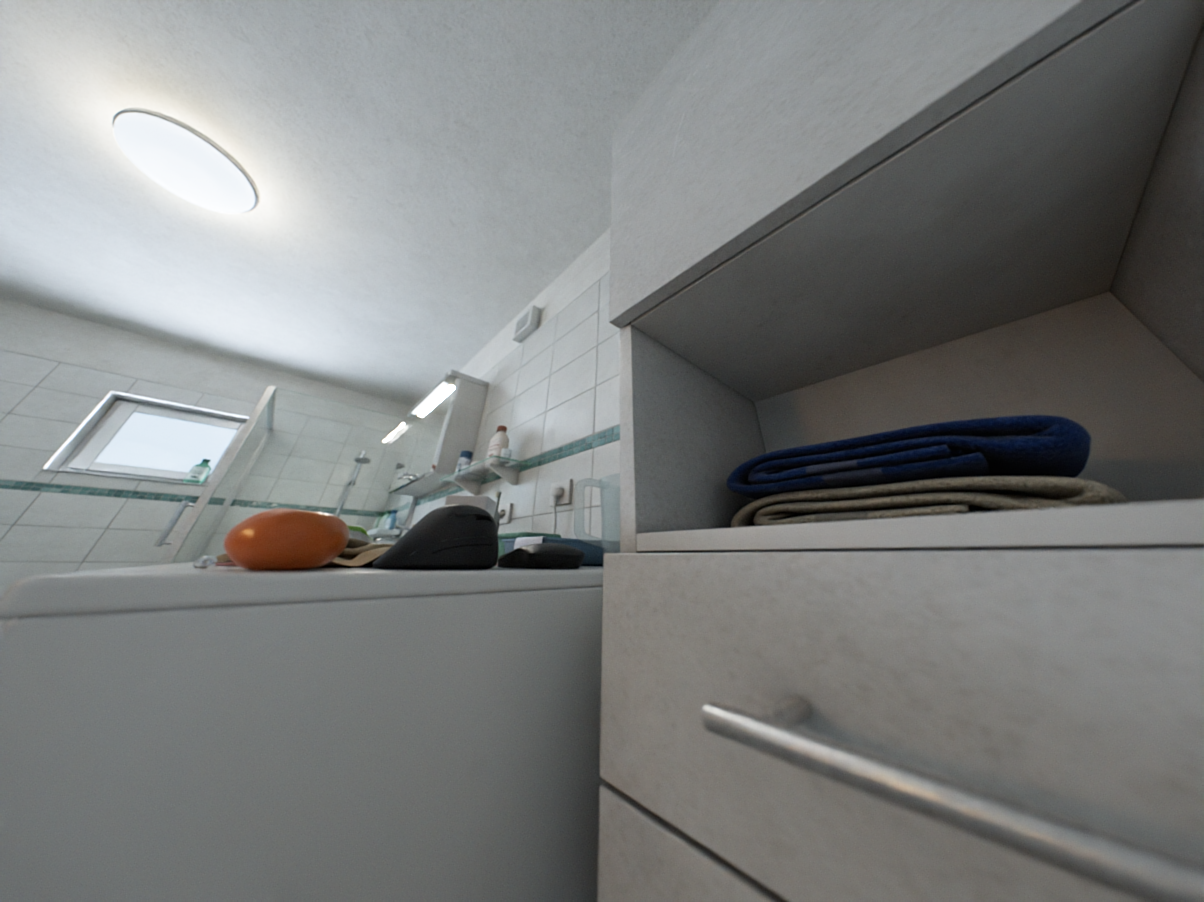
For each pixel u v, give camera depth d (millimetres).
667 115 465
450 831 196
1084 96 194
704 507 355
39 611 139
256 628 175
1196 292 244
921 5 227
